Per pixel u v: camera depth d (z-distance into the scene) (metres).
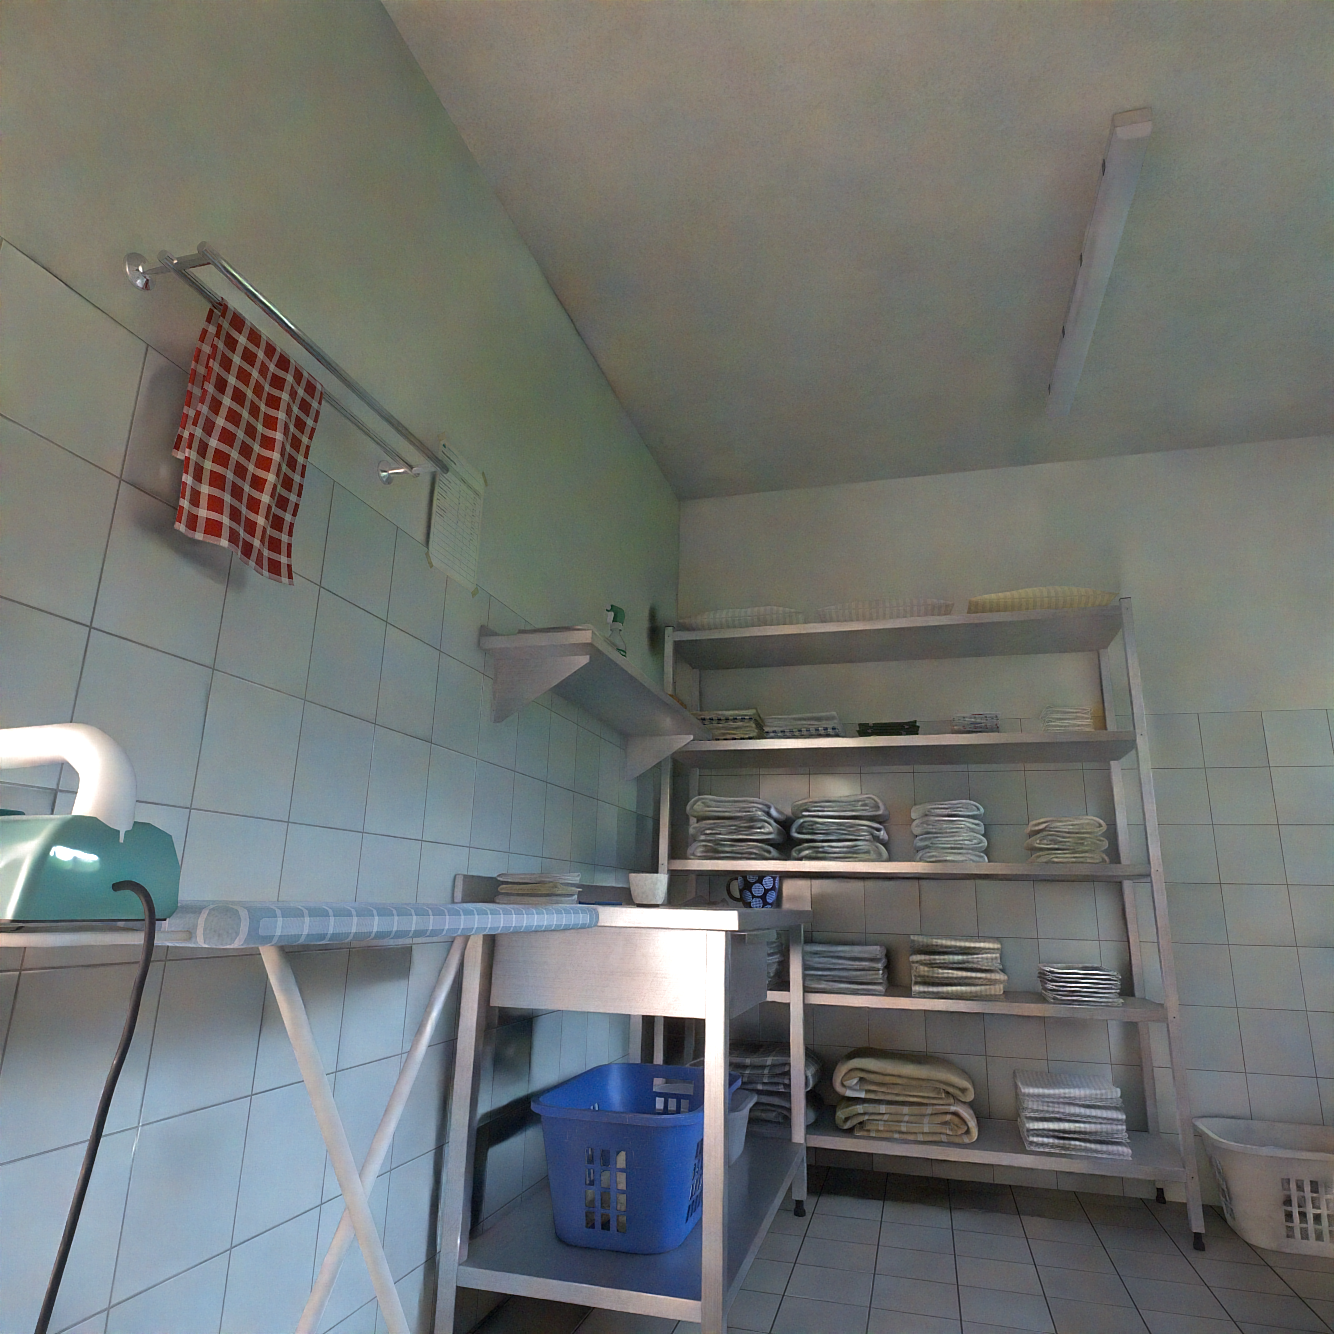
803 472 3.662
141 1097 1.111
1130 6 1.752
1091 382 2.993
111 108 1.146
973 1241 2.431
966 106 1.978
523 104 2.000
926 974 2.813
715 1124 1.633
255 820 1.325
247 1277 1.268
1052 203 2.243
